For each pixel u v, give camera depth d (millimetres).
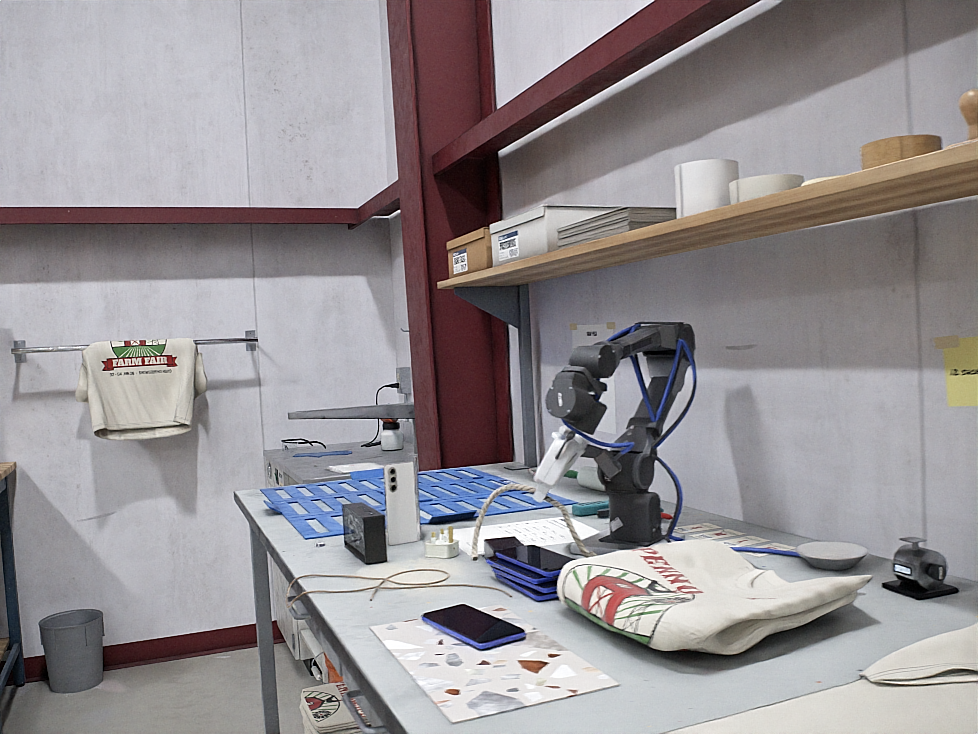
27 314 3328
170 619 3548
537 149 2442
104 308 3438
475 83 2755
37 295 3341
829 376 1449
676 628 910
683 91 1782
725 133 1665
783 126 1513
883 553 1358
